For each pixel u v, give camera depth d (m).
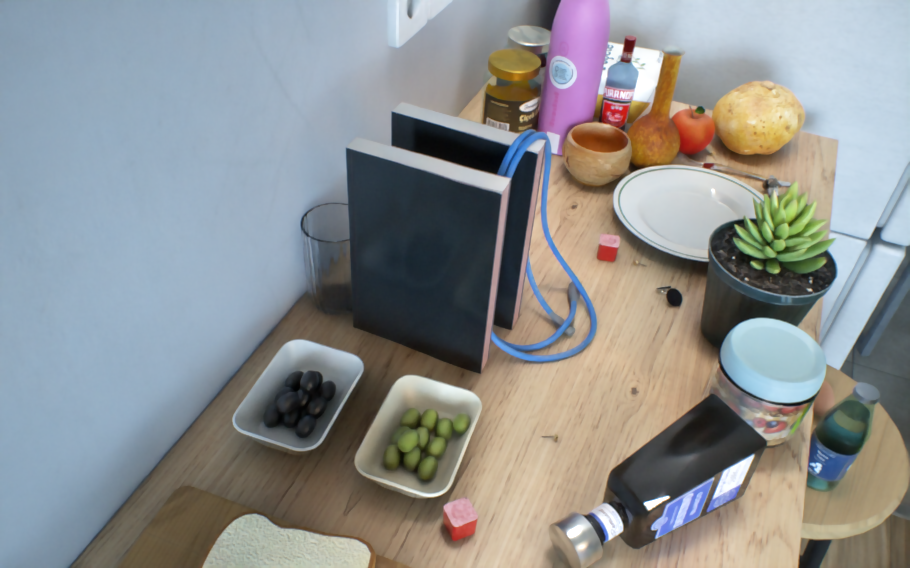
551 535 0.611
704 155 1.079
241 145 0.643
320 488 0.656
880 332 2.061
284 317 0.806
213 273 0.662
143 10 0.494
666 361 0.785
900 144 1.208
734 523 0.651
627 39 0.975
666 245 0.895
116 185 0.520
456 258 0.678
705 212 0.967
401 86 0.914
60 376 0.525
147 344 0.605
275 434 0.684
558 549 0.610
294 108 0.703
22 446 0.512
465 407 0.705
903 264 2.433
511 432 0.709
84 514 0.596
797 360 0.667
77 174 0.485
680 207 0.972
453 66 1.058
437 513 0.644
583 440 0.706
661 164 1.018
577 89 0.993
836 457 0.954
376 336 0.791
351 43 0.767
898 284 1.966
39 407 0.516
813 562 1.032
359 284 0.755
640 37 1.264
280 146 0.701
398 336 0.778
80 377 0.545
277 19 0.636
